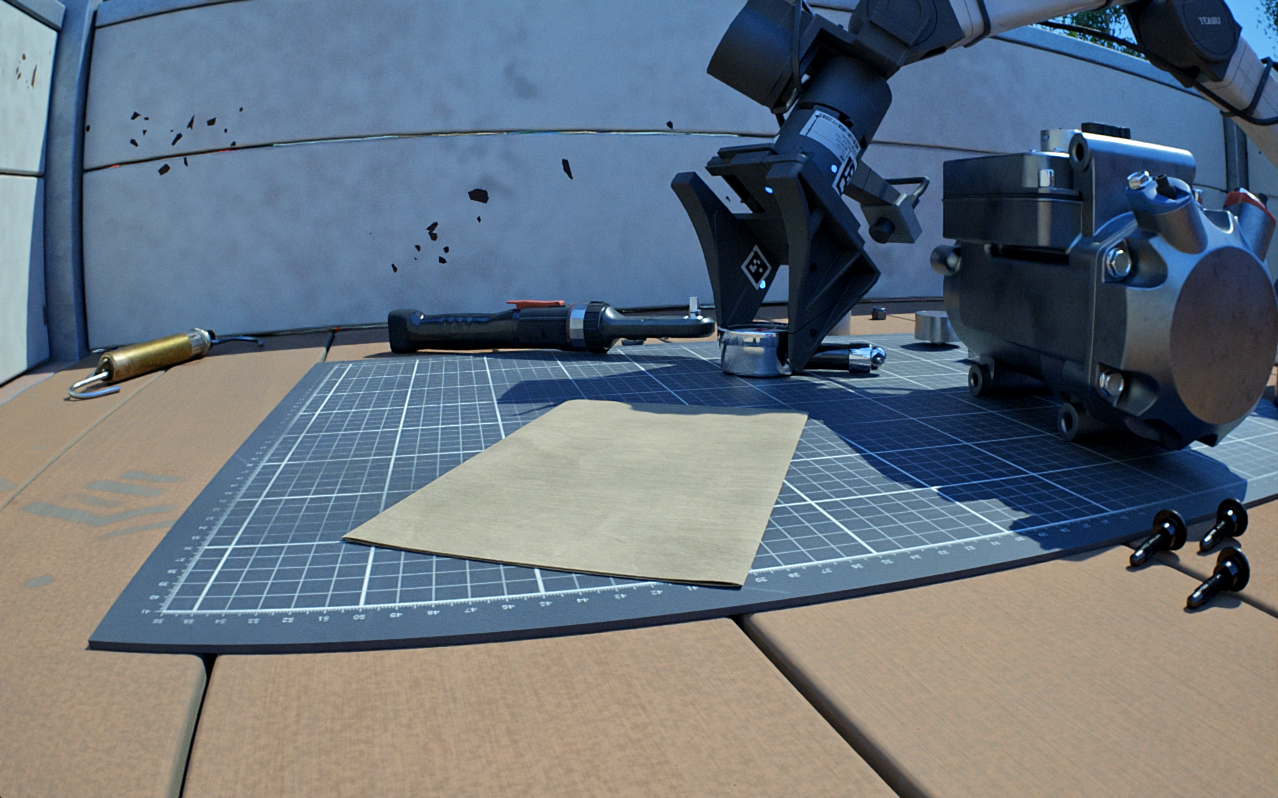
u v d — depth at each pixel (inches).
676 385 19.66
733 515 10.94
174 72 27.15
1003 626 7.90
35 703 5.67
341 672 7.23
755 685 7.14
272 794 5.31
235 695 6.63
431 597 8.68
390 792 5.54
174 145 27.84
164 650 7.19
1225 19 17.87
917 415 16.42
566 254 33.73
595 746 6.26
